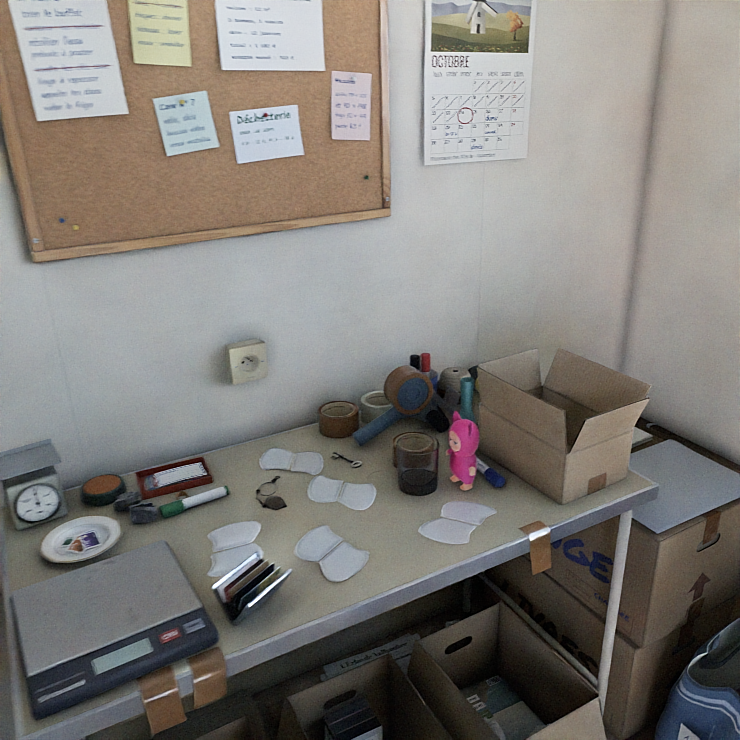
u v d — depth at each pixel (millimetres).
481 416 1458
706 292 1837
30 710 909
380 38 1409
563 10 1619
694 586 1595
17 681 954
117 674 927
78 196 1243
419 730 1533
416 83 1502
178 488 1381
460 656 1753
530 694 1726
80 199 1246
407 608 2034
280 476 1425
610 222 1924
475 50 1537
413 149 1552
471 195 1670
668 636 1625
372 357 1689
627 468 1372
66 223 1248
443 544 1205
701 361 1896
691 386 1942
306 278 1532
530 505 1306
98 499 1335
